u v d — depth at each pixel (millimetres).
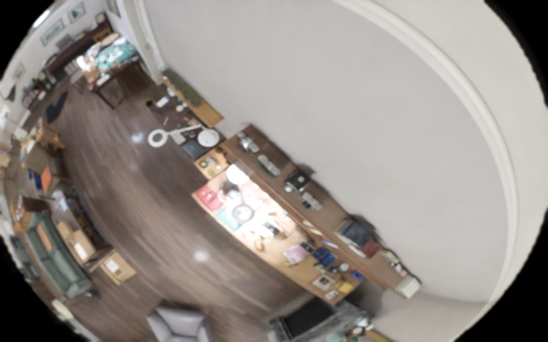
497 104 155
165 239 2180
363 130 531
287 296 2143
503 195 210
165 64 1536
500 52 71
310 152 885
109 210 2142
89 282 1471
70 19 1247
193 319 1488
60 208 1577
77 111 2439
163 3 641
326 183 1009
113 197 2209
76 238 1455
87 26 2039
